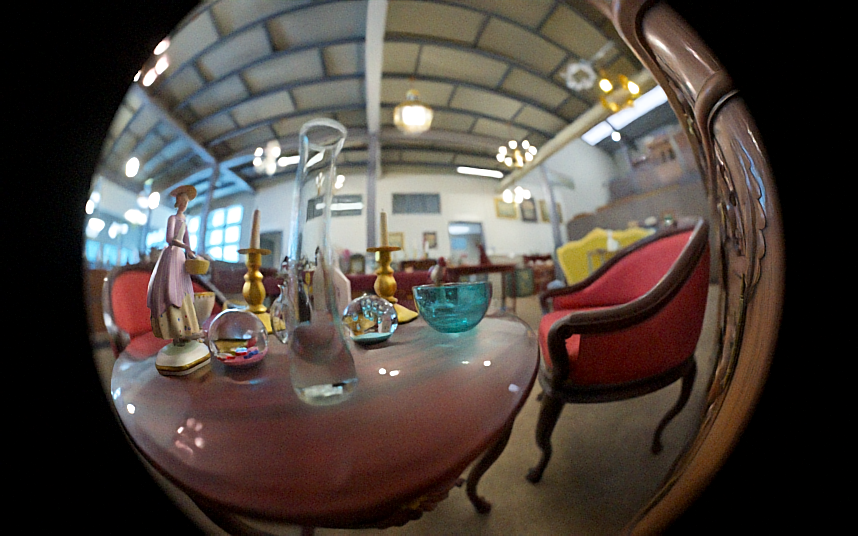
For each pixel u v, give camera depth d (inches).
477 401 3.90
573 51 45.00
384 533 7.38
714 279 48.32
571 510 6.57
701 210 56.95
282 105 73.10
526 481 13.70
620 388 10.44
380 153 152.03
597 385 11.42
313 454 2.01
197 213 132.00
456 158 170.01
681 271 7.59
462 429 3.05
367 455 2.26
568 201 247.06
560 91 77.55
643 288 21.68
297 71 54.32
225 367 4.06
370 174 112.13
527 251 207.50
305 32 33.42
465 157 168.49
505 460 18.58
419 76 75.77
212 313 21.49
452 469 2.19
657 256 18.87
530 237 219.38
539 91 82.19
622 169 297.38
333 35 41.02
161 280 2.36
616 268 26.91
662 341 8.36
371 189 111.74
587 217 197.09
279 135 97.73
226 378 3.44
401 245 185.37
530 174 233.35
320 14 26.91
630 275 24.37
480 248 98.52
